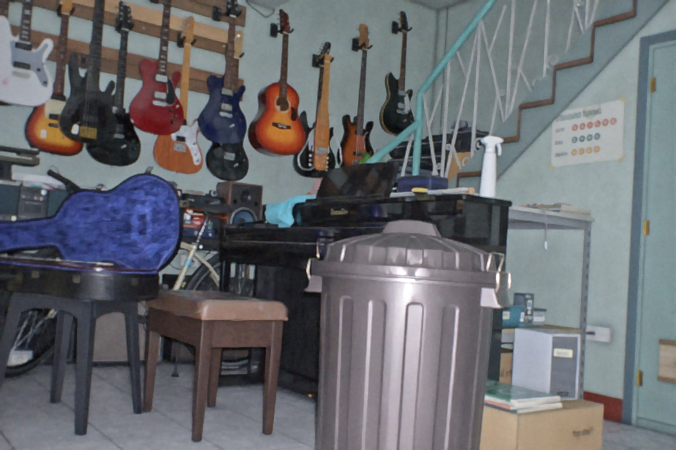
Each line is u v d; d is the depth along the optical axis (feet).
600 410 7.145
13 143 12.874
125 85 14.105
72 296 7.839
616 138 11.154
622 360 10.742
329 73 16.109
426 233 6.097
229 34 14.317
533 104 12.410
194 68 14.918
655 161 10.580
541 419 6.535
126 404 9.553
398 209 8.953
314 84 16.815
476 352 5.685
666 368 10.129
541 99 12.365
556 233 11.941
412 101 18.673
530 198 12.461
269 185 16.073
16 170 12.903
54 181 12.416
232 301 8.124
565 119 11.989
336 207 10.082
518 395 6.706
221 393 10.757
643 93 10.812
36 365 11.335
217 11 15.220
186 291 9.272
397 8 18.370
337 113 17.215
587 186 11.522
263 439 8.223
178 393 10.530
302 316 11.036
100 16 12.713
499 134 13.097
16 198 11.418
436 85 19.035
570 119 11.906
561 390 7.224
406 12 18.555
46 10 13.219
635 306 10.611
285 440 8.246
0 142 12.745
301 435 8.530
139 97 13.245
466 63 18.166
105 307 8.355
